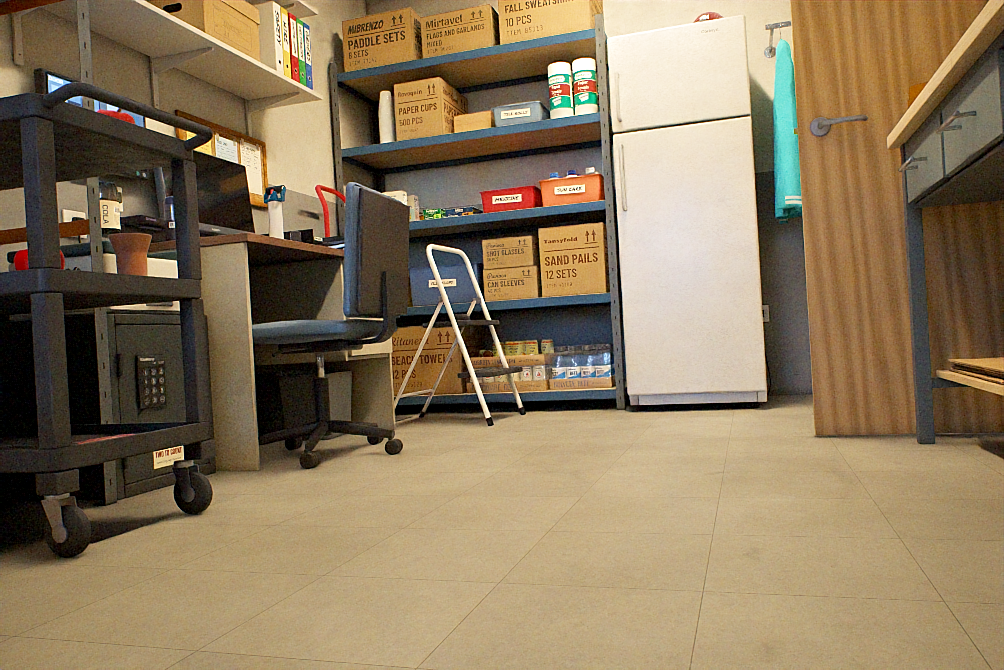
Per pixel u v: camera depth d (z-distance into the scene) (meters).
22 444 1.796
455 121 3.946
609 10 4.119
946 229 2.308
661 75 3.386
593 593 1.104
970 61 1.508
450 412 3.997
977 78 1.485
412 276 3.963
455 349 3.904
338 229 4.090
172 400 2.258
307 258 2.949
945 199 2.045
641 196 3.422
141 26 2.559
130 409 2.104
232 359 2.426
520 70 4.135
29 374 2.123
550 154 4.229
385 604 1.108
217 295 2.439
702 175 3.342
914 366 2.210
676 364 3.390
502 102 4.306
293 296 3.040
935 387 2.189
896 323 2.355
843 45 2.387
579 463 2.209
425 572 1.250
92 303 1.789
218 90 3.204
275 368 3.425
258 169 3.410
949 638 0.882
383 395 3.349
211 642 1.001
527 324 4.286
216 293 2.440
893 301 2.357
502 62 3.999
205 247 2.449
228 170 3.110
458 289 3.893
